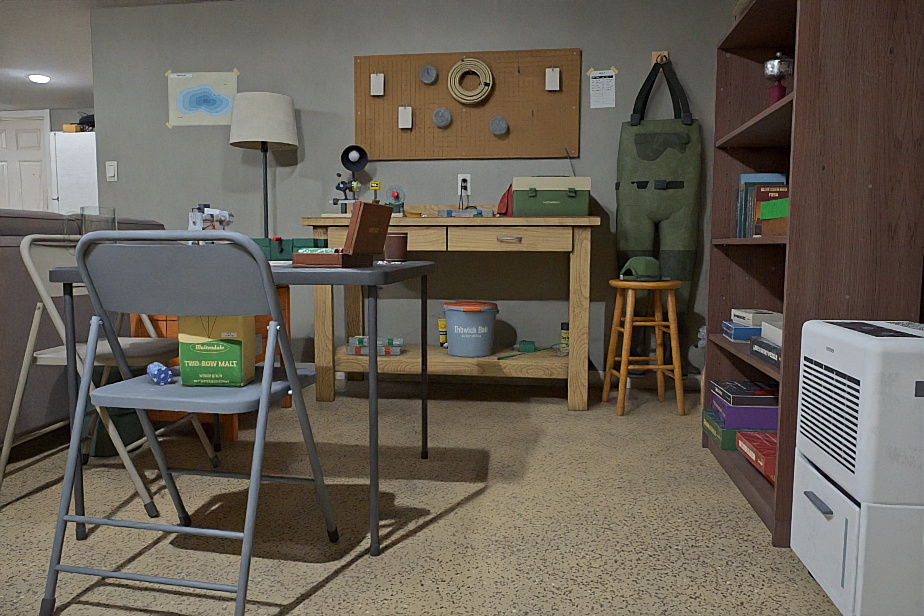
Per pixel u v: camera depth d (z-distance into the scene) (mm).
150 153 3994
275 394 1487
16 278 2316
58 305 2514
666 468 2378
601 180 3653
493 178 3732
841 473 1346
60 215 2763
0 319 2260
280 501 2060
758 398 2282
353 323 3860
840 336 1370
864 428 1253
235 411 1382
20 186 7119
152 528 1386
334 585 1551
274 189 3910
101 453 2469
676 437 2765
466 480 2252
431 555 1704
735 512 1984
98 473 2303
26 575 1587
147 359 1931
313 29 3791
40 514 1948
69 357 1730
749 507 2022
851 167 1641
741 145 2458
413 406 3288
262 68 3852
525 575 1601
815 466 1596
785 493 1736
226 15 3852
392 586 1548
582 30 3594
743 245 2531
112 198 4054
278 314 1436
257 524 1889
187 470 1753
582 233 3129
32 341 1904
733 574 1607
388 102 3747
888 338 1253
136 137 3997
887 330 1366
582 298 3157
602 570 1627
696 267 3627
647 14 3541
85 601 1473
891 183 1632
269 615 1423
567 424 2964
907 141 1619
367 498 2088
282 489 2162
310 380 1663
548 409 3235
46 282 1930
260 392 1457
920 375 1216
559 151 3645
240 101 3531
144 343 2196
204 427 2893
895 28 1599
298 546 1752
